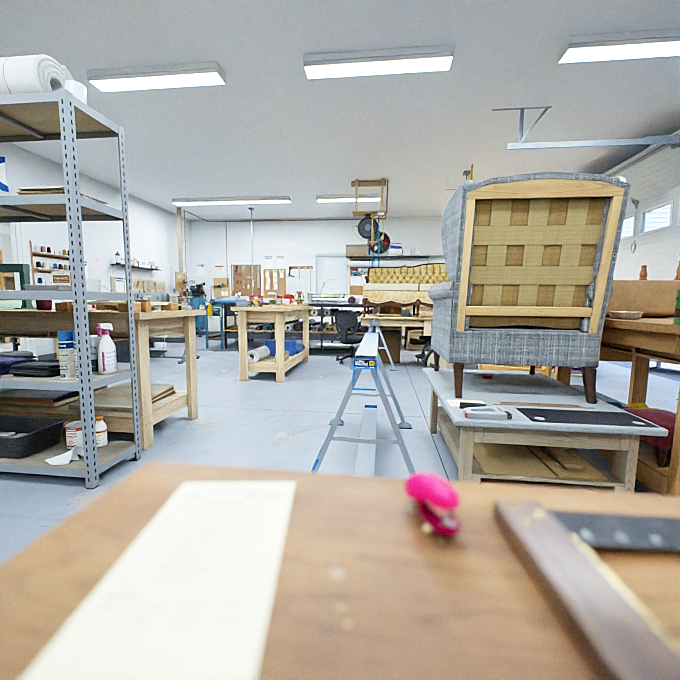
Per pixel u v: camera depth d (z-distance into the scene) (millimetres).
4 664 167
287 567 229
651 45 2595
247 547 247
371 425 2217
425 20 2497
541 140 4317
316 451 2129
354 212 5725
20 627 186
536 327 1898
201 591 209
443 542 255
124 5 2397
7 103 1523
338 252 8511
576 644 180
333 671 165
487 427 1417
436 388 1938
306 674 164
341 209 7667
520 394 1828
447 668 167
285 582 217
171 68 2992
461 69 3018
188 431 2429
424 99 3471
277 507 295
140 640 179
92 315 1992
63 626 186
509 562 236
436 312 2207
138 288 6978
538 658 172
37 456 1806
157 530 264
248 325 6522
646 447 1736
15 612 194
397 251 8092
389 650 175
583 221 1587
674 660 156
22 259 4735
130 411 2185
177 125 4043
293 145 4531
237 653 173
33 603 200
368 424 2235
